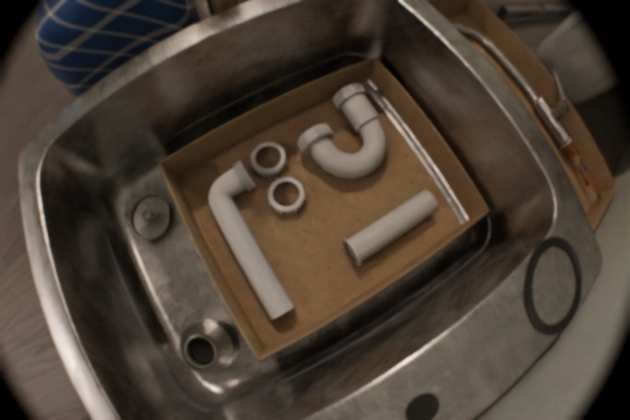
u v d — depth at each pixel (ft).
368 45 1.532
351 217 1.548
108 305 1.091
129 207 1.556
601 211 1.388
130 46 1.177
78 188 1.226
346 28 1.417
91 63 1.094
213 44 1.115
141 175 1.566
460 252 1.486
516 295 0.829
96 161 1.267
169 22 1.179
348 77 1.599
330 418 0.750
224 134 1.490
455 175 1.467
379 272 1.486
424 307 1.162
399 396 0.764
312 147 1.493
